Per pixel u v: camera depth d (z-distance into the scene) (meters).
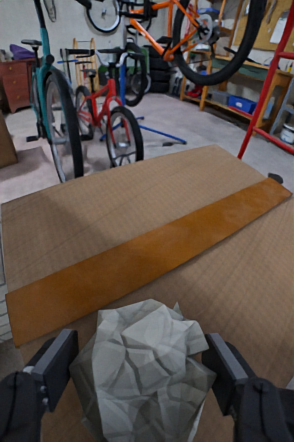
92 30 2.480
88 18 2.321
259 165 1.645
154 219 0.204
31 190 1.188
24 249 0.167
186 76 1.130
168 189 0.241
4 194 1.150
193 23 0.835
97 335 0.074
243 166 0.303
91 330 0.127
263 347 0.119
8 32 1.991
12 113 2.478
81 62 2.047
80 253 0.170
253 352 0.117
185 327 0.079
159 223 0.201
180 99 3.144
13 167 1.380
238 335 0.127
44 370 0.056
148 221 0.201
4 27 1.947
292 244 0.190
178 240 0.184
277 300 0.146
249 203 0.230
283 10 1.558
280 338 0.123
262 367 0.109
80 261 0.164
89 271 0.155
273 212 0.226
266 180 0.273
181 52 1.080
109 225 0.194
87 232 0.186
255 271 0.166
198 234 0.190
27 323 0.121
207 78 1.015
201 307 0.143
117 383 0.062
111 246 0.177
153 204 0.220
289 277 0.161
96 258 0.165
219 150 0.334
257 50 1.936
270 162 1.725
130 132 1.916
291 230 0.206
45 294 0.138
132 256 0.168
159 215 0.209
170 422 0.054
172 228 0.194
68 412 0.088
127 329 0.076
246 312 0.139
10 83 2.163
